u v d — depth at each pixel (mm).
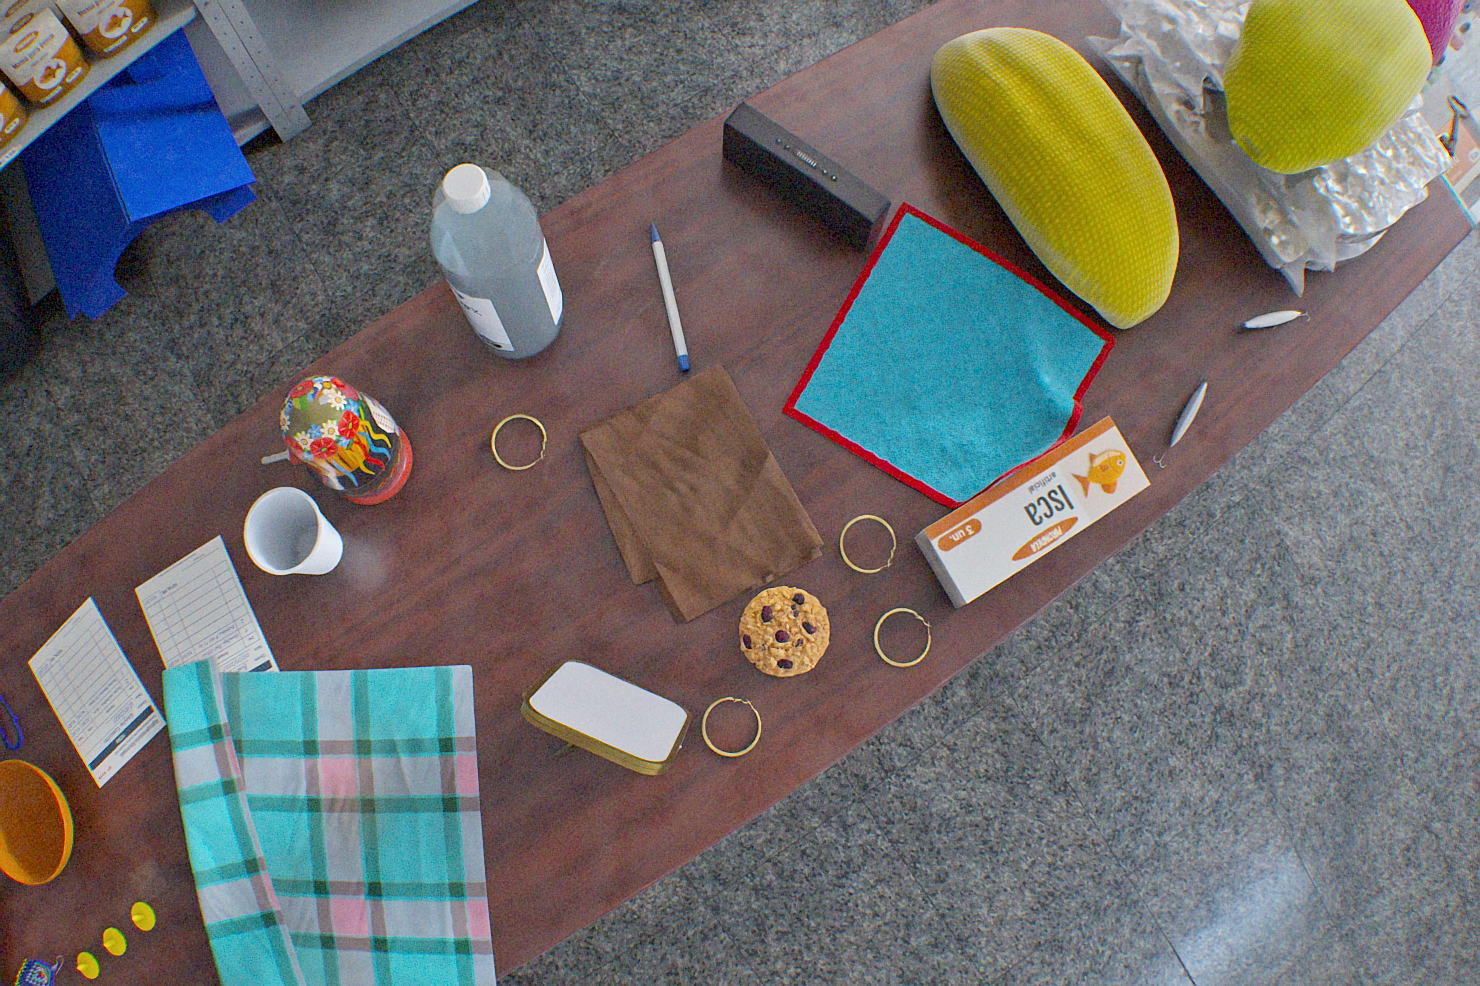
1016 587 893
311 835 840
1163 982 1658
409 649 877
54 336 1896
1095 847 1714
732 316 940
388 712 864
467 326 937
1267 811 1723
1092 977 1663
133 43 1480
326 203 1952
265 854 835
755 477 899
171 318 1902
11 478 1832
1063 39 1013
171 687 858
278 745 856
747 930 1685
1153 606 1803
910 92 993
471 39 2033
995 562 856
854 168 973
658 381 927
